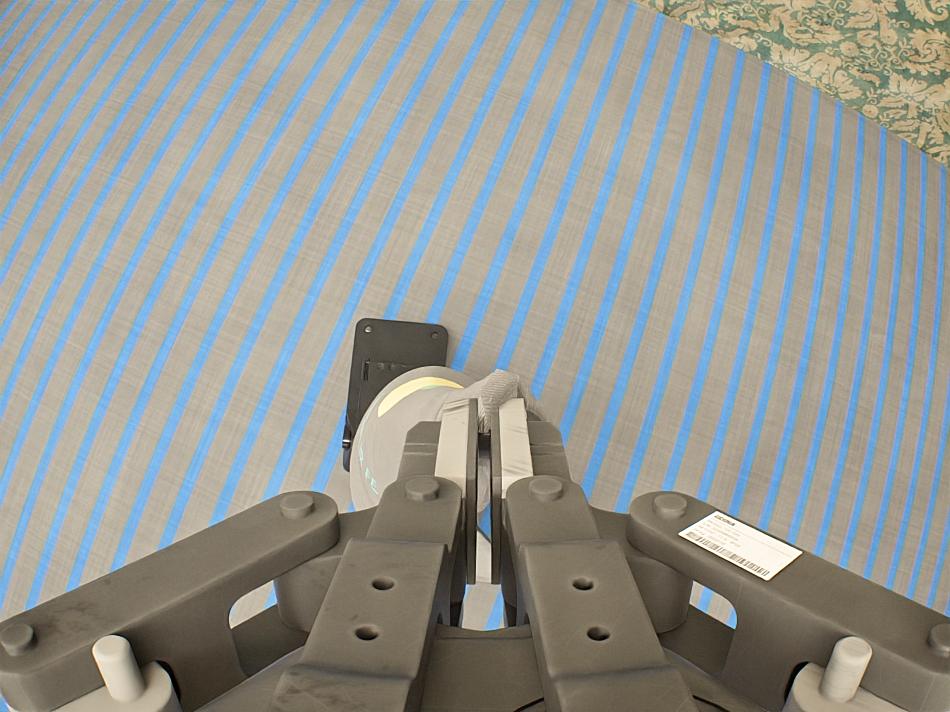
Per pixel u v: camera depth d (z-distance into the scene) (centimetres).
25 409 56.7
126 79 66.2
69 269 60.4
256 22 69.3
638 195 68.3
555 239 66.1
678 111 71.7
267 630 10.5
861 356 66.9
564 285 65.0
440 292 63.6
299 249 63.3
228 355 60.2
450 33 71.1
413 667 6.6
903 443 65.0
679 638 10.3
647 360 64.1
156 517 56.0
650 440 62.3
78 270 60.5
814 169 72.1
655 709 5.7
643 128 70.5
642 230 67.4
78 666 7.0
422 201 65.7
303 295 62.3
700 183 69.6
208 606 8.6
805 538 61.4
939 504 63.8
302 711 5.7
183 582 8.5
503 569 11.3
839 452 63.9
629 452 61.8
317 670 6.3
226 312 61.1
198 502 56.8
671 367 64.2
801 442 63.8
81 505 55.3
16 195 61.7
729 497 61.7
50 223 61.3
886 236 71.2
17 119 63.8
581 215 67.1
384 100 68.1
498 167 67.4
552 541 9.7
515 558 9.6
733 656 8.9
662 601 10.2
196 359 59.8
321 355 61.1
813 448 63.7
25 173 62.4
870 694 7.1
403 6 71.6
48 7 68.0
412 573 8.2
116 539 55.0
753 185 70.4
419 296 63.3
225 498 57.1
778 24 69.1
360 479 37.1
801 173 71.7
